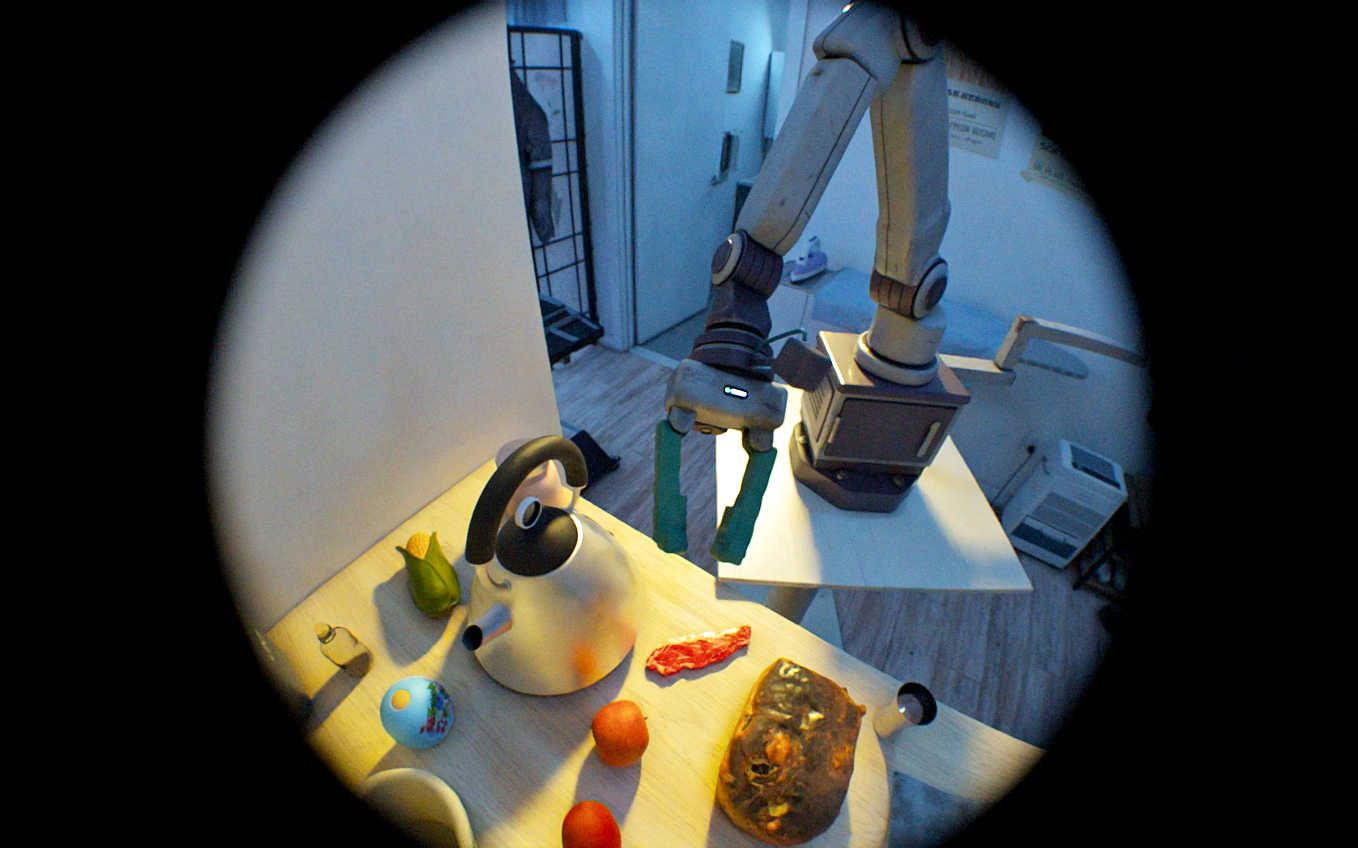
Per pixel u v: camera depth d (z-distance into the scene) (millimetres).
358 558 584
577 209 2296
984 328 1393
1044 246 1319
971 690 1300
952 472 759
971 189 1365
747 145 3303
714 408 295
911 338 539
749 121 3173
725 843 369
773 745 363
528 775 406
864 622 1494
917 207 389
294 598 511
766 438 312
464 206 529
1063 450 1513
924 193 382
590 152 2144
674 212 2592
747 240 313
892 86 306
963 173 1351
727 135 2940
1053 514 1560
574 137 2061
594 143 2100
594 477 1842
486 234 576
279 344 402
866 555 616
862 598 1568
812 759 354
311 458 480
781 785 343
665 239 2639
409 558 532
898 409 585
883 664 1377
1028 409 1648
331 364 463
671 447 296
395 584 559
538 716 452
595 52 1806
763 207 302
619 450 2120
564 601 416
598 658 450
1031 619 1494
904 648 1420
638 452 2116
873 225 1628
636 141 2101
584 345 1460
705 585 591
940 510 688
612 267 2483
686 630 541
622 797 398
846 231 1699
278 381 415
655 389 2539
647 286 2700
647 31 1793
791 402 899
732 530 298
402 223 470
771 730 375
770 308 2089
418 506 657
